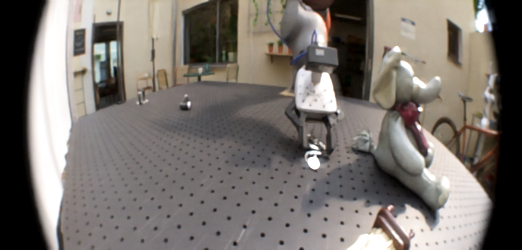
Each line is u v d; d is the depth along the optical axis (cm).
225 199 22.1
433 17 127.9
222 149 34.3
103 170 20.2
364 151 33.5
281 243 16.3
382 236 11.7
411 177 18.6
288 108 35.3
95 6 174.0
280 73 270.4
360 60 590.8
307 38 38.4
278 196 22.6
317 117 35.7
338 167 29.0
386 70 21.4
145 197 18.6
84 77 189.1
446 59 130.1
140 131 39.0
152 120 47.9
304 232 17.6
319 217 18.8
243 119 52.2
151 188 20.6
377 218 13.5
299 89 35.4
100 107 366.3
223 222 17.9
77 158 19.3
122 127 40.3
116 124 42.1
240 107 65.0
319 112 33.5
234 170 27.9
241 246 15.2
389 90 23.5
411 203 17.1
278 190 23.8
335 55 28.9
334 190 23.3
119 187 18.3
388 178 24.1
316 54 29.2
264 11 254.8
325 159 31.8
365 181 24.4
